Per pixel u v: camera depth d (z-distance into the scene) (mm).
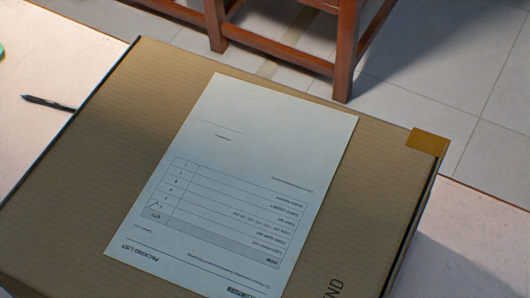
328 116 797
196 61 863
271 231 710
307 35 2421
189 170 761
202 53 2394
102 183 758
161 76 851
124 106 824
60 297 679
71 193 753
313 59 2157
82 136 800
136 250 705
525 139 2103
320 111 802
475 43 2356
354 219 716
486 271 928
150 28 2483
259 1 2540
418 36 2390
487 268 931
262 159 765
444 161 2069
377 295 664
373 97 2235
